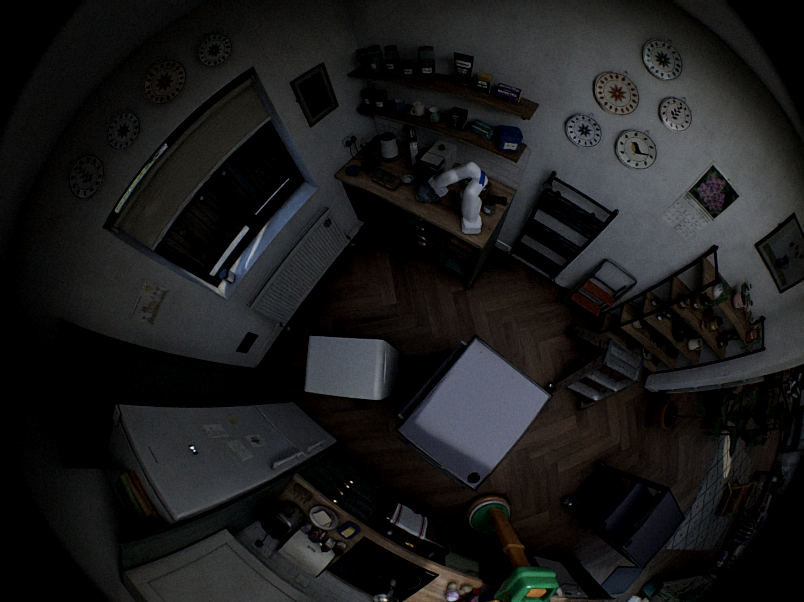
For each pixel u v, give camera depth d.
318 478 1.405
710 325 0.929
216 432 1.016
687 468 1.198
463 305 2.436
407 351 2.340
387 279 2.618
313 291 2.664
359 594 0.806
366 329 2.456
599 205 1.252
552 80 0.885
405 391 2.209
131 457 0.447
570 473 1.685
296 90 1.208
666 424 1.408
